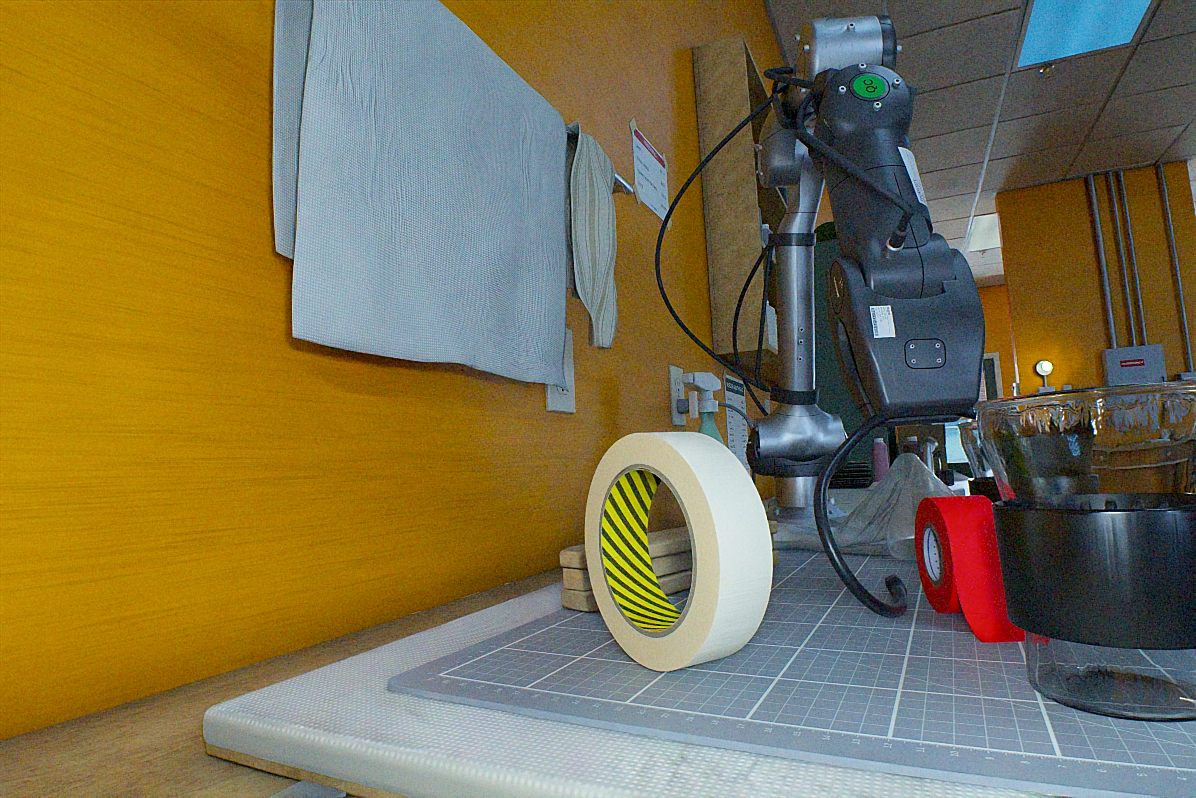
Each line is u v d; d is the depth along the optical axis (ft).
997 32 10.213
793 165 2.411
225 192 1.439
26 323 1.072
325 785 0.813
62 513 1.099
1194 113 12.834
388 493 1.825
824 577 1.684
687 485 0.929
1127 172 15.590
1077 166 15.359
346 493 1.688
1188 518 0.668
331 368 1.678
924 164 15.068
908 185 1.480
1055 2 9.492
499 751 0.751
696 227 4.947
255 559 1.434
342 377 1.709
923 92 12.016
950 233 20.024
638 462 1.035
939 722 0.740
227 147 1.450
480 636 1.289
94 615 1.129
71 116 1.156
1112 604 0.692
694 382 3.472
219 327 1.403
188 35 1.378
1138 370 14.950
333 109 1.339
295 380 1.574
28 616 1.038
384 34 1.513
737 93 5.123
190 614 1.289
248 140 1.502
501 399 2.377
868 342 1.358
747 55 5.371
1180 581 0.666
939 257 1.394
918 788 0.614
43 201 1.107
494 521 2.273
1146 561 0.676
